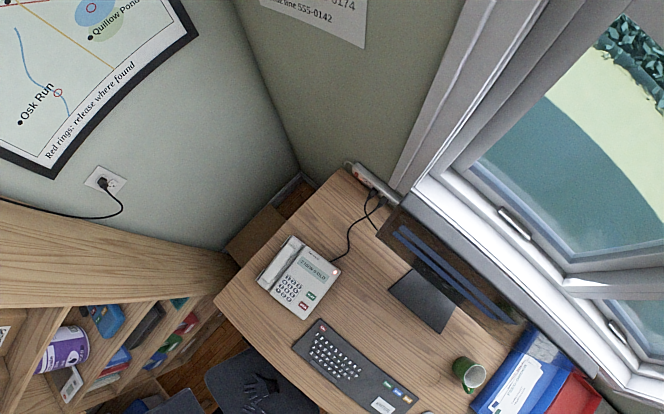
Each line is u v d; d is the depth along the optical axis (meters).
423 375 0.663
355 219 0.814
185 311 0.815
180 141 0.671
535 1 0.137
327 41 0.403
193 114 0.644
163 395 1.077
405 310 0.727
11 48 0.167
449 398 0.634
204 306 1.082
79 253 0.407
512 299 0.321
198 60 0.530
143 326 0.720
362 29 0.323
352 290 0.749
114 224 0.627
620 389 0.431
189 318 1.007
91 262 0.427
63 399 0.430
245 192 1.203
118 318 0.516
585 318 0.499
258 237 1.354
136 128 0.513
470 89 0.273
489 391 0.599
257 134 0.966
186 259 0.917
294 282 0.720
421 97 0.365
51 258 0.319
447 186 0.617
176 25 0.405
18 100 0.223
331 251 0.786
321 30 0.386
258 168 1.151
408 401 0.624
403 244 0.526
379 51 0.343
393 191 0.743
